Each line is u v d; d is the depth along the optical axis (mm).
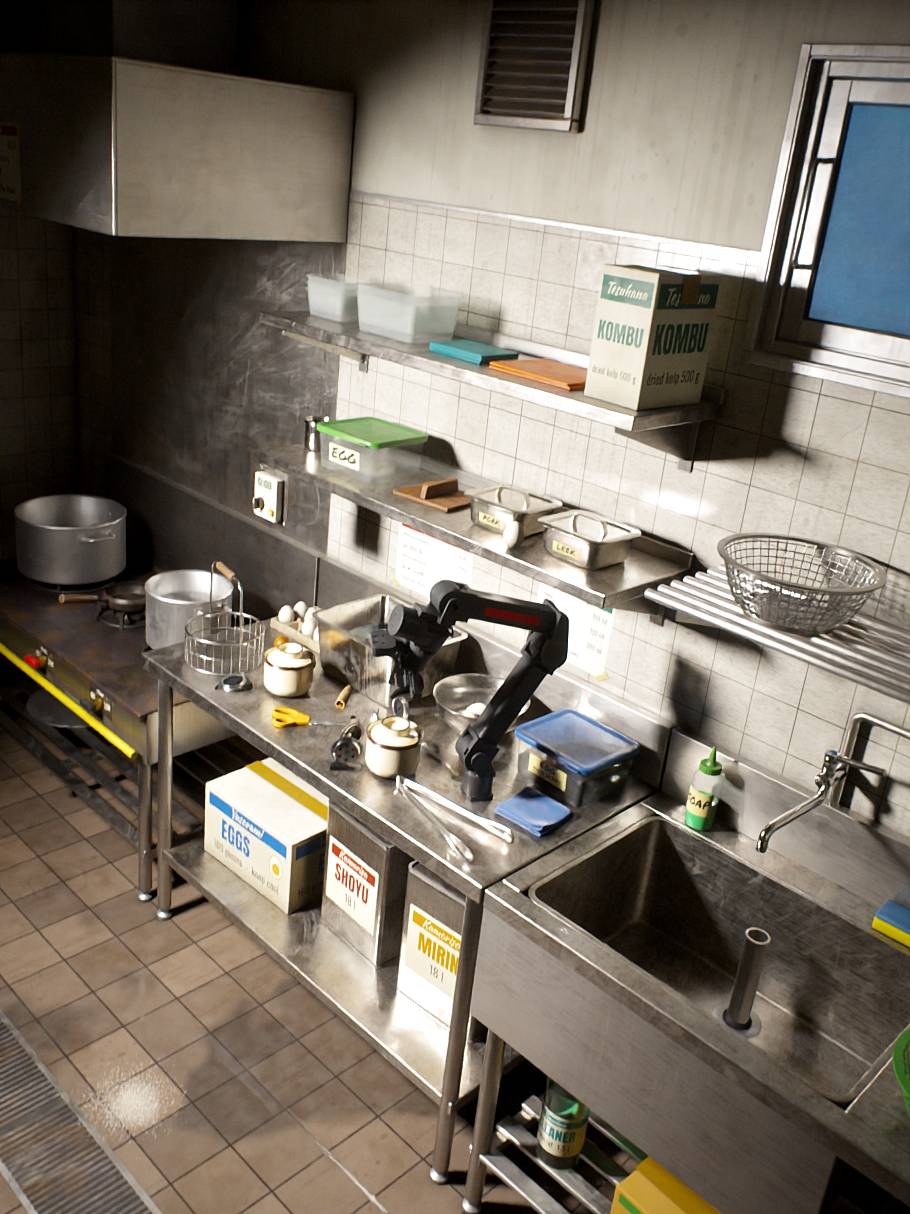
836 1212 2326
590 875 2177
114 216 2353
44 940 2926
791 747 2190
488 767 2249
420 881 2418
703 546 2243
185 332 3411
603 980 1847
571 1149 2194
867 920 2047
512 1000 2028
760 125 1990
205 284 3287
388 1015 2484
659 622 2352
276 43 2865
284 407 3132
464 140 2483
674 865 2305
